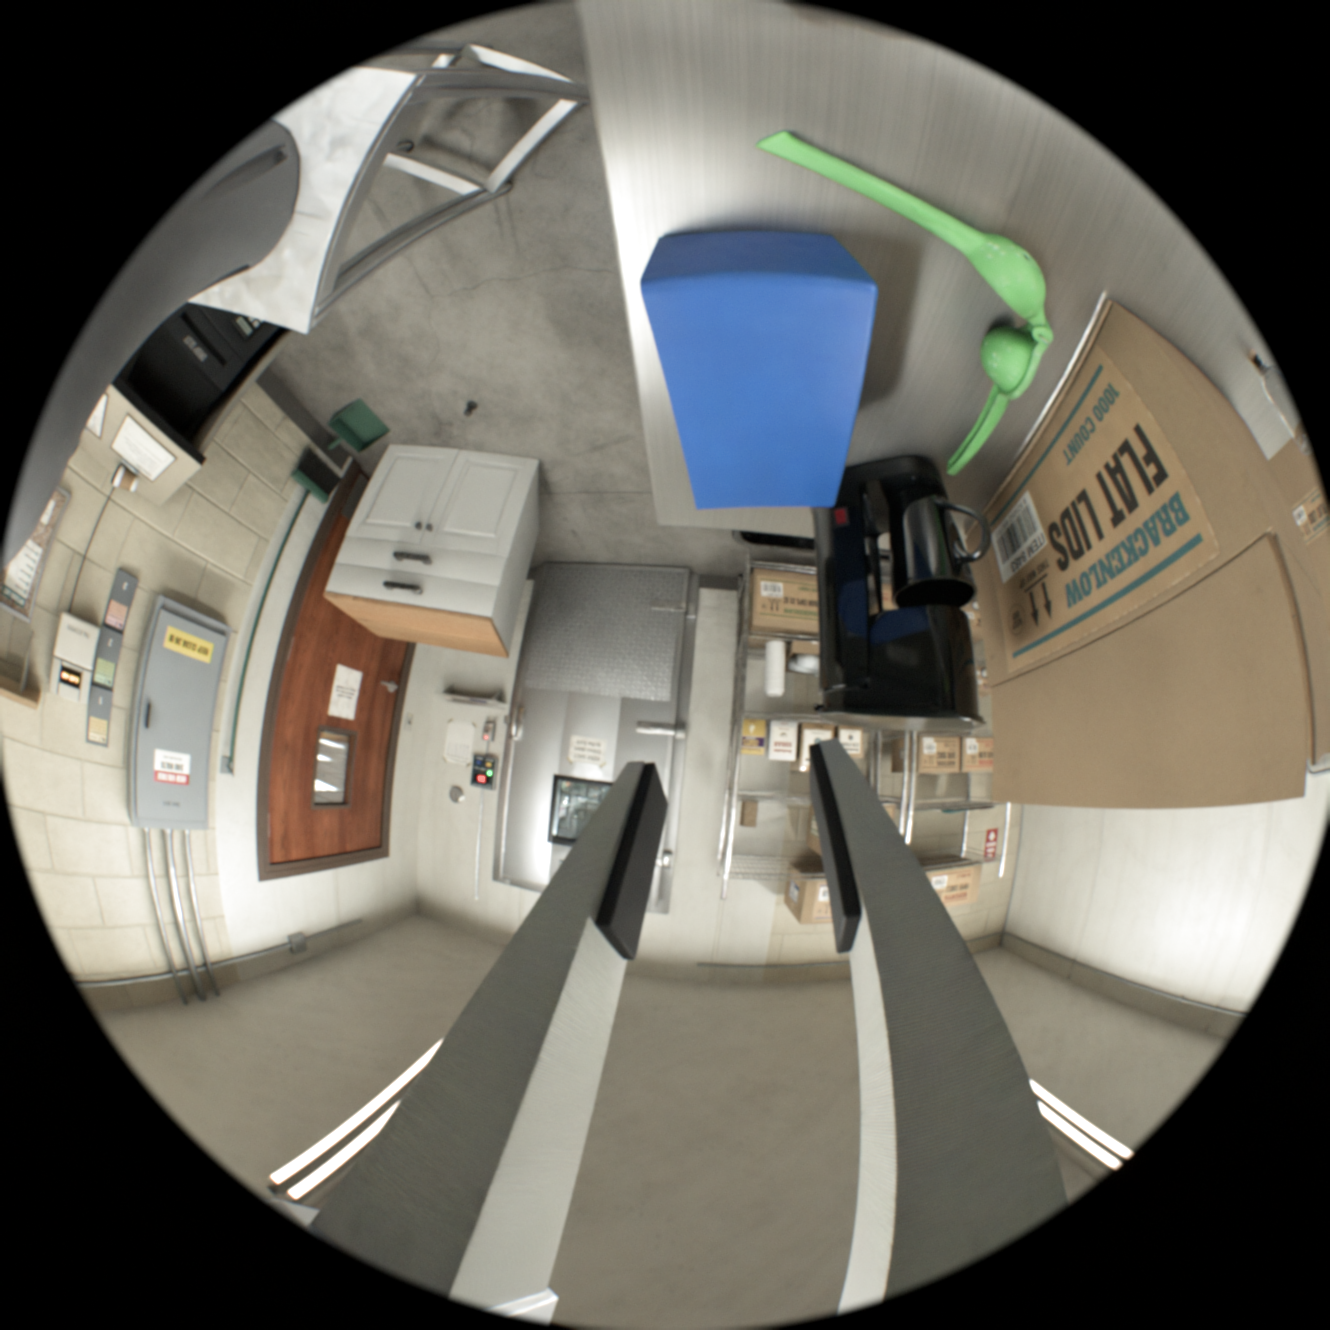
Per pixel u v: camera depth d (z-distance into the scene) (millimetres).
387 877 1807
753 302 122
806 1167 426
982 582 354
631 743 2179
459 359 966
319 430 1112
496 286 709
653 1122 710
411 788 2158
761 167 86
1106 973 666
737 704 2305
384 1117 354
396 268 545
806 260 109
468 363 990
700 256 121
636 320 213
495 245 568
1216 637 58
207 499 644
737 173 93
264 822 990
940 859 1784
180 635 581
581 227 553
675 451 356
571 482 1696
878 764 2108
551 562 2525
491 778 2229
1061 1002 772
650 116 55
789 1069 1009
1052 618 230
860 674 290
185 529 575
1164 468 78
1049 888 1451
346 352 792
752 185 100
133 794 323
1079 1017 573
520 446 1448
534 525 1910
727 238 128
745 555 2224
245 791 920
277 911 929
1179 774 80
